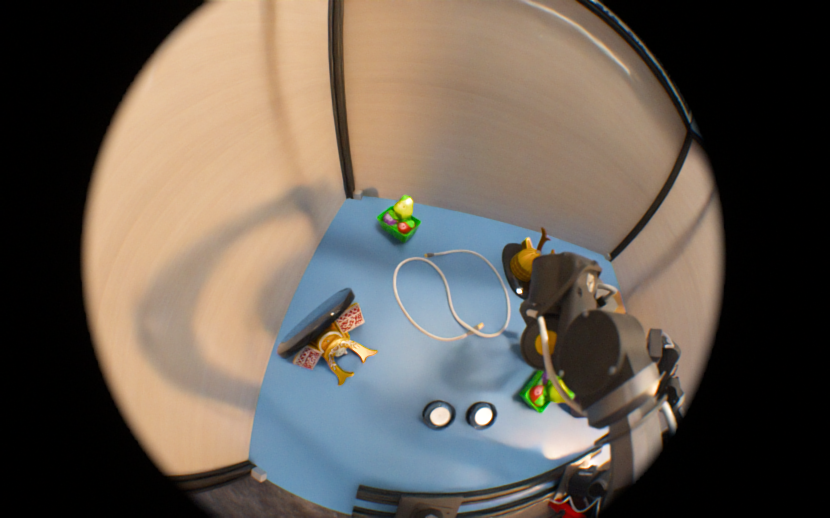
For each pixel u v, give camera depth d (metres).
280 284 0.373
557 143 0.347
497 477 0.183
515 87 0.276
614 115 0.176
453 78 0.305
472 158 0.476
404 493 0.172
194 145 0.103
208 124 0.109
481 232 0.592
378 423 0.282
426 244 0.549
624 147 0.223
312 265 0.487
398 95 0.368
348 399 0.307
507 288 0.475
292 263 0.411
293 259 0.413
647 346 0.097
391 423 0.284
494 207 0.594
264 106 0.190
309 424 0.260
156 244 0.082
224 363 0.195
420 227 0.587
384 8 0.158
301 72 0.221
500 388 0.324
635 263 0.394
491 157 0.457
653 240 0.281
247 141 0.193
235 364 0.222
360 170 0.582
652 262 0.286
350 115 0.427
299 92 0.250
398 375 0.346
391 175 0.581
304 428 0.252
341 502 0.142
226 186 0.184
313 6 0.101
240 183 0.211
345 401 0.304
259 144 0.220
